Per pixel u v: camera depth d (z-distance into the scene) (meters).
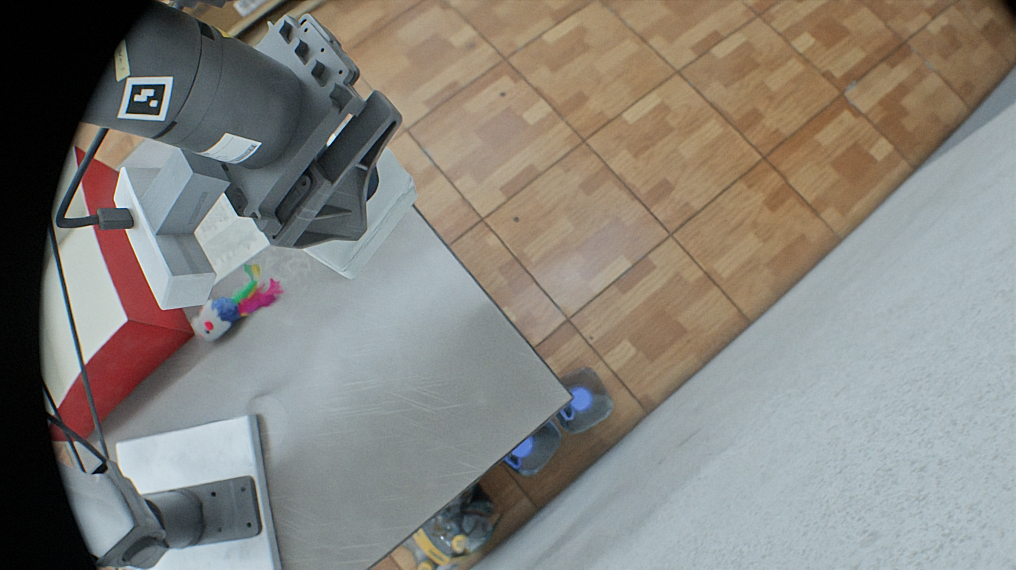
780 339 0.987
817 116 1.631
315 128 0.213
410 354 0.533
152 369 0.524
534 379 0.529
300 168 0.225
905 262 0.735
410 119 1.620
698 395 1.136
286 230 0.240
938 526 0.233
